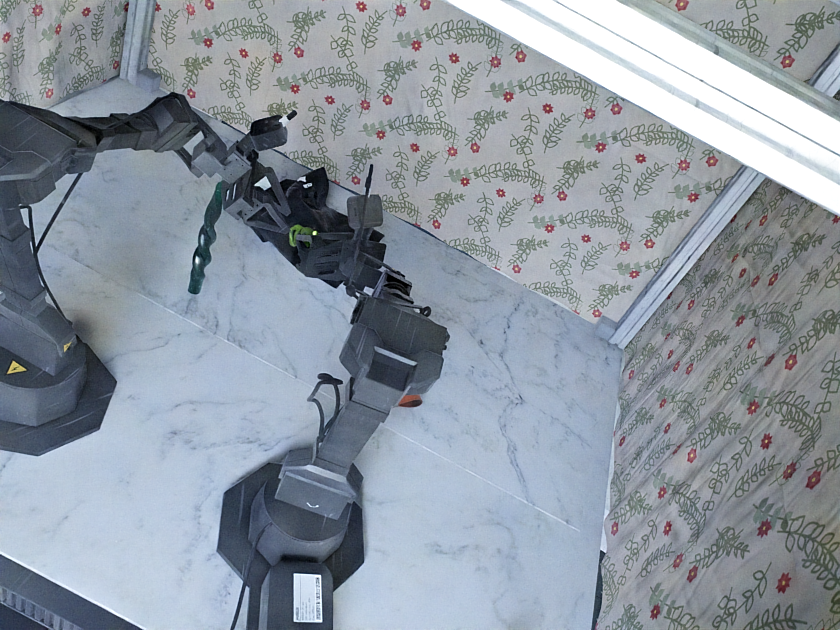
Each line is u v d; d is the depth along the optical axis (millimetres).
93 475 953
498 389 1392
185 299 1239
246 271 1351
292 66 1567
